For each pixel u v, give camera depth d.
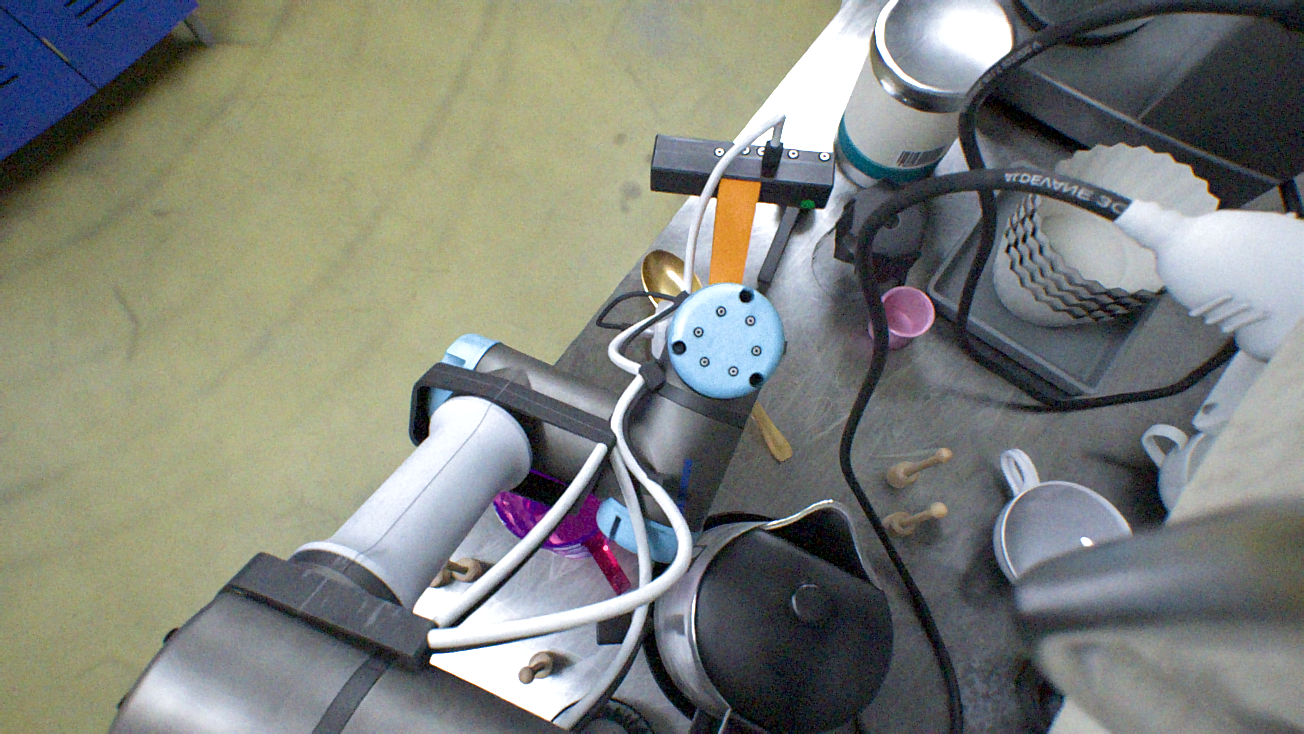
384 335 1.699
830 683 0.429
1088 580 0.082
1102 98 0.729
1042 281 0.639
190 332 1.702
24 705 1.493
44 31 1.611
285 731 0.252
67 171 1.816
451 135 1.846
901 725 0.628
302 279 1.738
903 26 0.640
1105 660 0.105
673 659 0.539
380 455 1.620
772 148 0.489
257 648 0.266
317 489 1.600
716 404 0.411
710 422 0.412
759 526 0.464
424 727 0.259
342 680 0.264
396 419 1.643
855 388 0.710
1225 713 0.111
